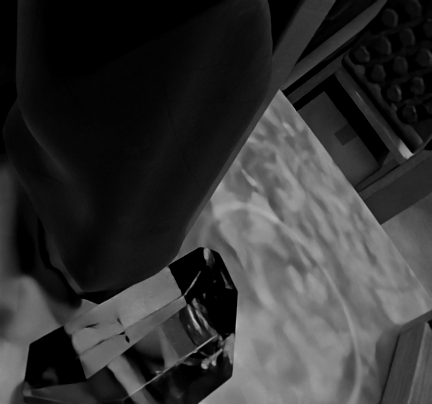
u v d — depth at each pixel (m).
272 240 0.276
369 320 0.306
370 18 1.655
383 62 0.092
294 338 0.245
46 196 0.057
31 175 0.059
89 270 0.056
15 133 0.060
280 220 0.292
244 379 0.207
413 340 0.303
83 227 0.053
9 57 0.068
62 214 0.056
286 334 0.242
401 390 0.262
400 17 0.087
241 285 0.238
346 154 1.882
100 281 0.057
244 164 0.297
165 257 0.059
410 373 0.271
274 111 0.365
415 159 1.749
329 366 0.253
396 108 0.093
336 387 0.248
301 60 1.773
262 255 0.262
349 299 0.302
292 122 0.378
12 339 0.147
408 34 0.086
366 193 1.841
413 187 2.284
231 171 0.283
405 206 2.319
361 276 0.328
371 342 0.294
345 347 0.272
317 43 1.620
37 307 0.159
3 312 0.150
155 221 0.052
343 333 0.278
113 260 0.055
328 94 1.855
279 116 0.367
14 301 0.154
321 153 0.386
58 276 0.171
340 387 0.250
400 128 0.093
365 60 0.094
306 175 0.347
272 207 0.294
